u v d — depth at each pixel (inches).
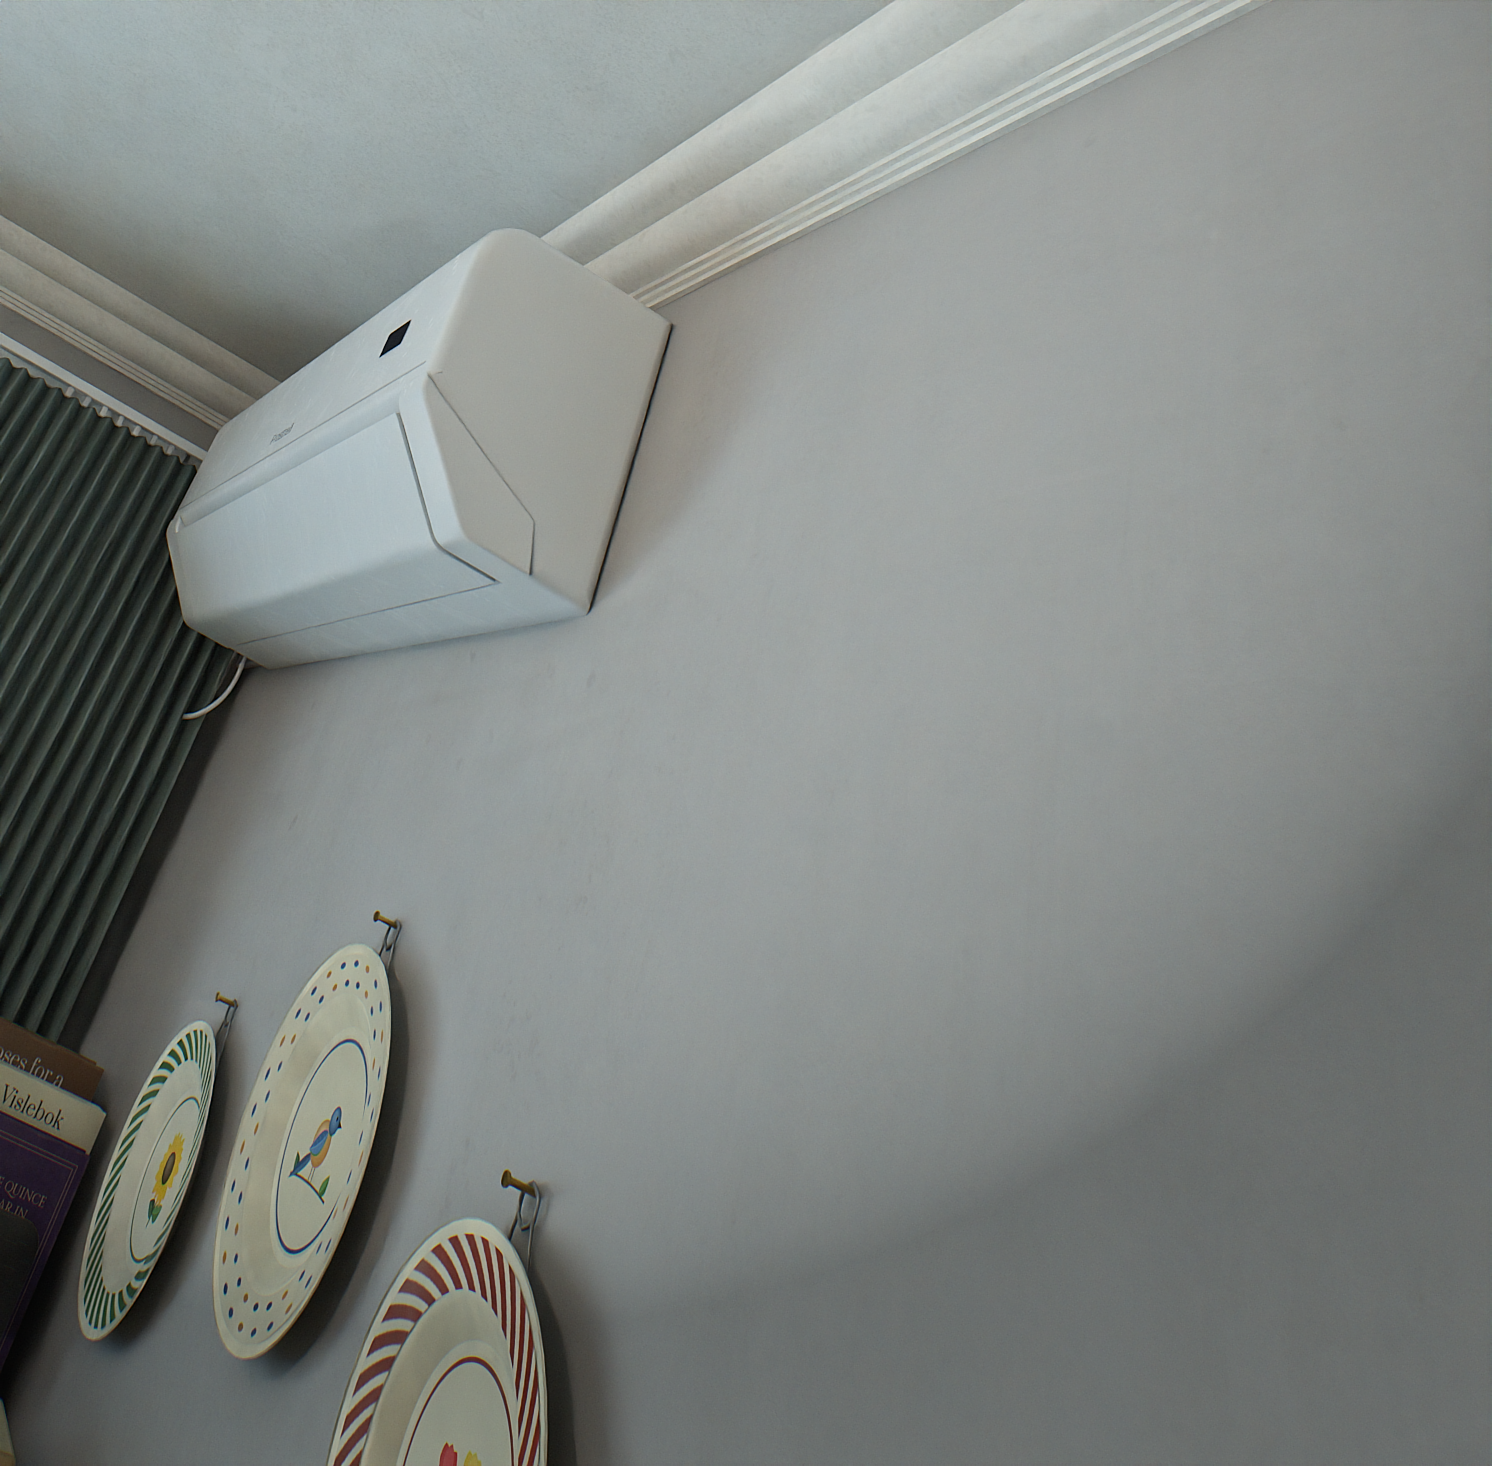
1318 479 20.30
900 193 36.09
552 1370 23.70
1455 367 19.38
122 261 69.89
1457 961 15.33
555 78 43.78
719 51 39.73
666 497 38.03
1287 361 22.01
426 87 47.01
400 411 39.95
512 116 46.36
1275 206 24.13
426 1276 26.91
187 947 51.48
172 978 51.02
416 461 39.29
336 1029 36.91
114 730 61.20
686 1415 20.82
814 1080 22.24
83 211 66.85
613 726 33.73
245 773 57.09
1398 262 21.21
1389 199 22.04
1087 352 26.27
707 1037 24.91
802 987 23.58
